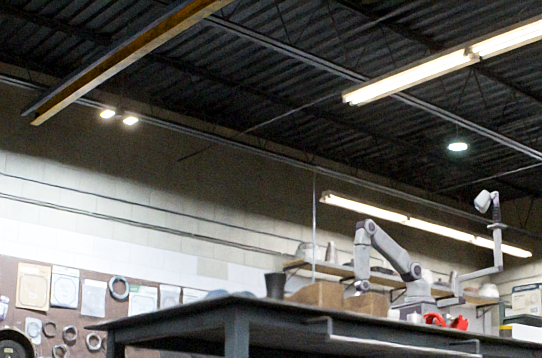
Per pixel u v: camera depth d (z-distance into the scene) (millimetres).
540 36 5824
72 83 6966
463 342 3081
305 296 2736
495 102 9263
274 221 10016
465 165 11215
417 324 2912
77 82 6897
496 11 7351
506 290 12550
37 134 7979
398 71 6494
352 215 10948
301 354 3525
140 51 6178
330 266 9872
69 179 8180
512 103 9285
